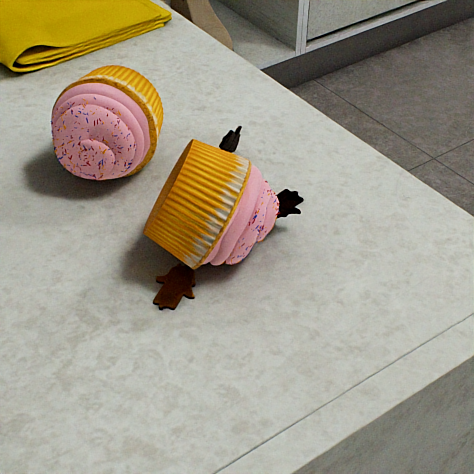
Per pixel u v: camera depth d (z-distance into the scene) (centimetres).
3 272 41.8
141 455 33.7
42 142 50.5
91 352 37.8
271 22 230.6
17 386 36.4
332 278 41.6
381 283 41.4
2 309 39.9
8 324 39.1
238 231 38.9
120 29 59.5
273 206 40.3
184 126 52.0
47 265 42.2
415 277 41.7
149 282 41.3
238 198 38.3
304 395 36.1
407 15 246.7
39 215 45.2
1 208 45.7
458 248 43.4
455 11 259.7
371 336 38.7
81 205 45.9
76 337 38.5
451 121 221.1
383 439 37.1
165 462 33.5
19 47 55.6
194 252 39.2
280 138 51.0
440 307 40.1
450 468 45.2
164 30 61.6
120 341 38.3
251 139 50.9
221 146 46.6
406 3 243.4
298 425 34.9
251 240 39.5
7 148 50.0
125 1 62.6
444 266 42.3
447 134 216.4
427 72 240.6
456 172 203.9
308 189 47.1
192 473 33.1
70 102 44.1
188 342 38.3
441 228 44.6
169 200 38.1
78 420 35.0
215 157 39.2
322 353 37.9
